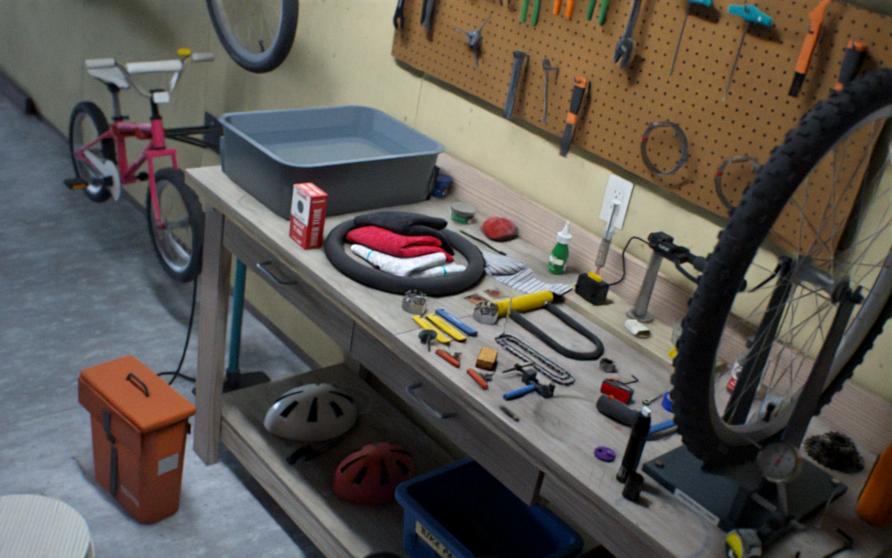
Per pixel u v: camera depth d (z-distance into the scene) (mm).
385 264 2089
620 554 1589
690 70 1943
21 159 4557
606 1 2027
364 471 2620
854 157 1711
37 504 2077
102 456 2583
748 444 1516
